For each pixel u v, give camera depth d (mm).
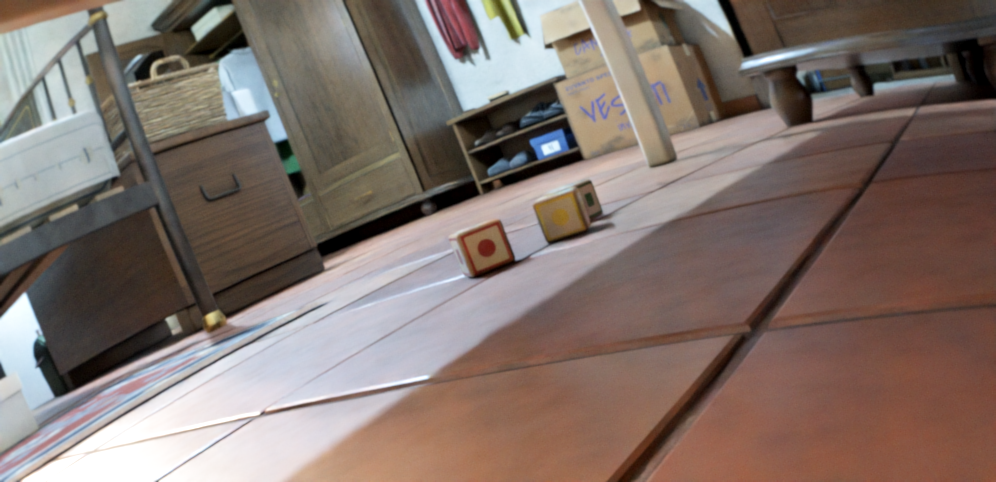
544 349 266
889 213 280
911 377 140
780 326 203
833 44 963
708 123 2982
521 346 283
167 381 719
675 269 313
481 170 3937
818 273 231
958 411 120
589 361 233
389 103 3627
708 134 1800
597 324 271
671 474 143
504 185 4188
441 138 3913
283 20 3644
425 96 3829
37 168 1191
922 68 4364
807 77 5257
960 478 102
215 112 1840
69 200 1266
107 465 436
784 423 144
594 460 162
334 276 1424
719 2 1035
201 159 1749
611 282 335
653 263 343
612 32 980
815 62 1081
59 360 2392
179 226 1392
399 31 3688
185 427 434
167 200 1369
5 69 3278
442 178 3907
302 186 5046
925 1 814
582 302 317
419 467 202
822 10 940
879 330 169
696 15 3033
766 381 167
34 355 2614
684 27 3107
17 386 1151
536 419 202
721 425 155
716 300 244
